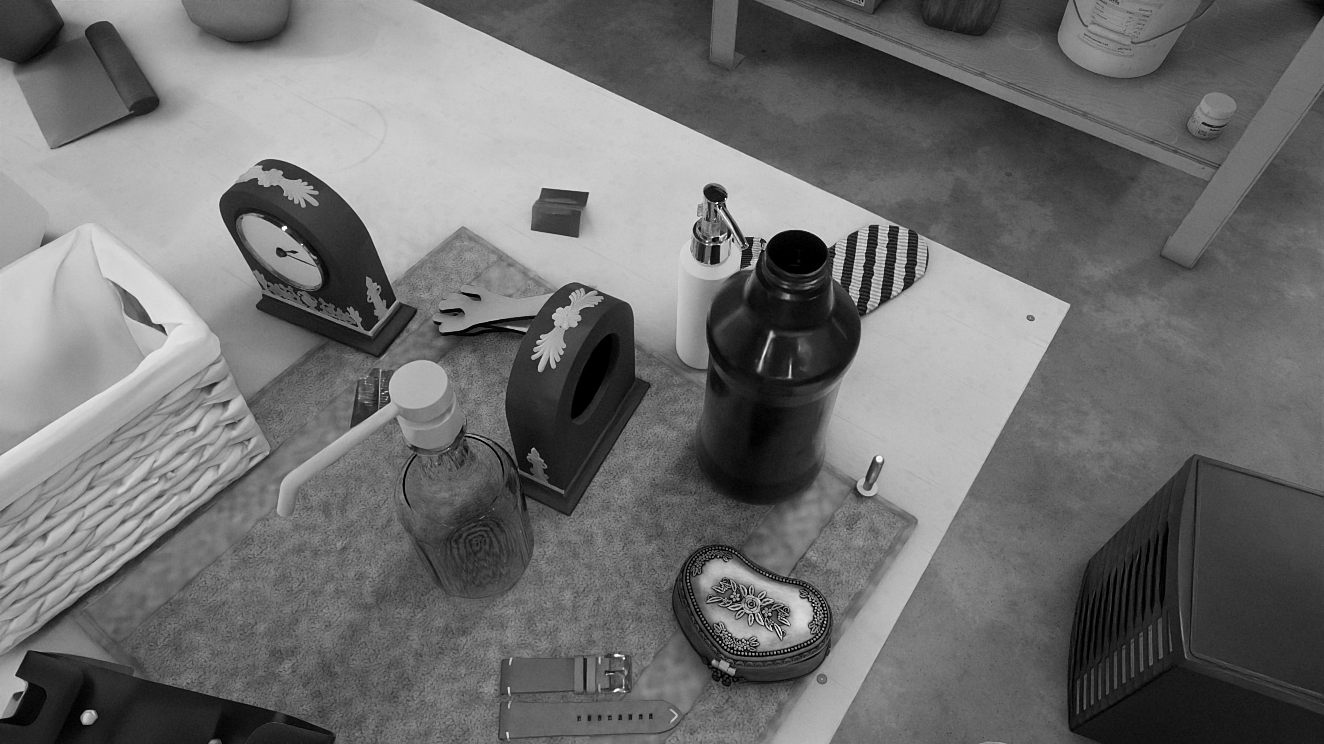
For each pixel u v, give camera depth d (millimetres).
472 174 863
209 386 607
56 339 636
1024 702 1369
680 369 732
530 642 607
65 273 631
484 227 824
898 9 1938
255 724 528
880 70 2209
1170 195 1974
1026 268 1854
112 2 1013
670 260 803
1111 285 1830
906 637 1424
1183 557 1125
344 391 718
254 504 663
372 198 844
